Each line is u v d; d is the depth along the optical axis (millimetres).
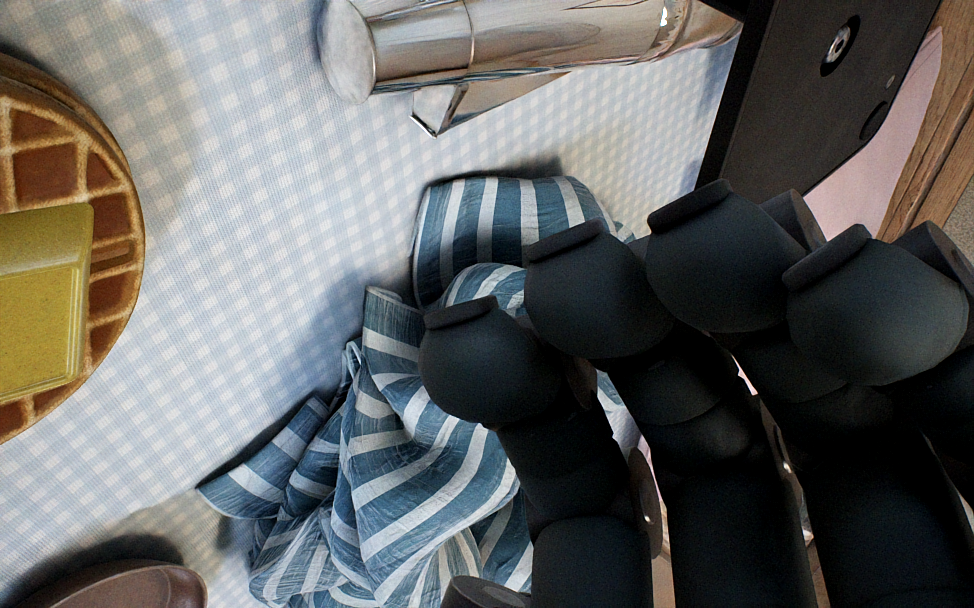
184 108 395
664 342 126
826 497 118
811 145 223
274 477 612
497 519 697
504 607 149
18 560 489
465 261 624
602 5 460
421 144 533
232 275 482
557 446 134
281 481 620
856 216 971
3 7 315
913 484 112
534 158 639
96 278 361
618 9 467
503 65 445
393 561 538
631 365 129
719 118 180
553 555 137
